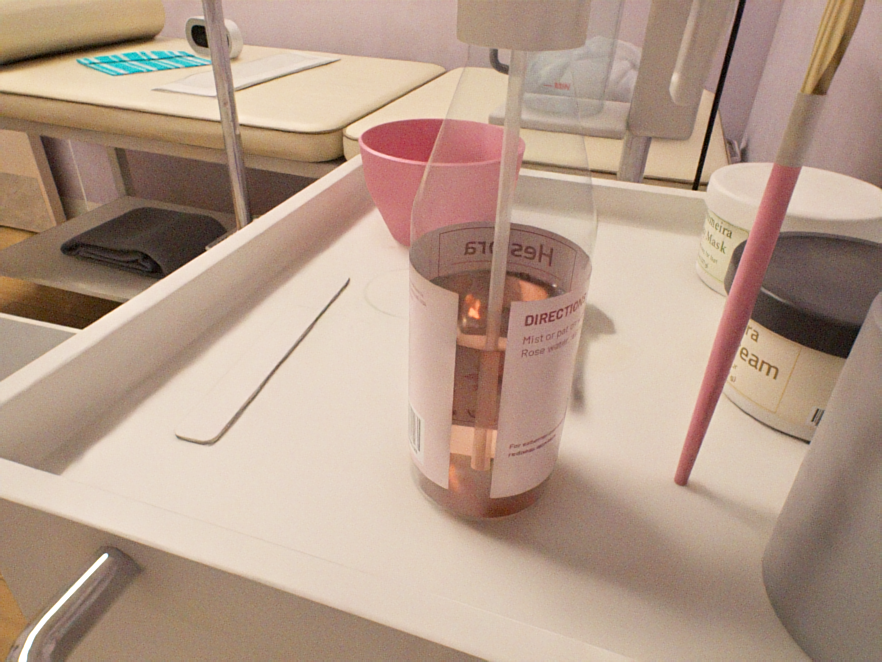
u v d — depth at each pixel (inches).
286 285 13.78
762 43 54.41
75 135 47.92
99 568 6.77
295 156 41.53
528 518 8.45
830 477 6.33
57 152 86.33
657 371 11.47
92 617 6.53
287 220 14.72
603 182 17.28
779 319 9.26
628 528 8.37
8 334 53.09
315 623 6.45
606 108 26.33
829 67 5.83
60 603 6.40
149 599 7.37
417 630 5.97
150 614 7.93
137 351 10.82
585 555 7.98
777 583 7.29
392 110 44.05
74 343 9.83
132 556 6.97
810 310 8.91
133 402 10.24
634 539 8.22
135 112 43.76
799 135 6.32
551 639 5.94
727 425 10.24
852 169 27.15
